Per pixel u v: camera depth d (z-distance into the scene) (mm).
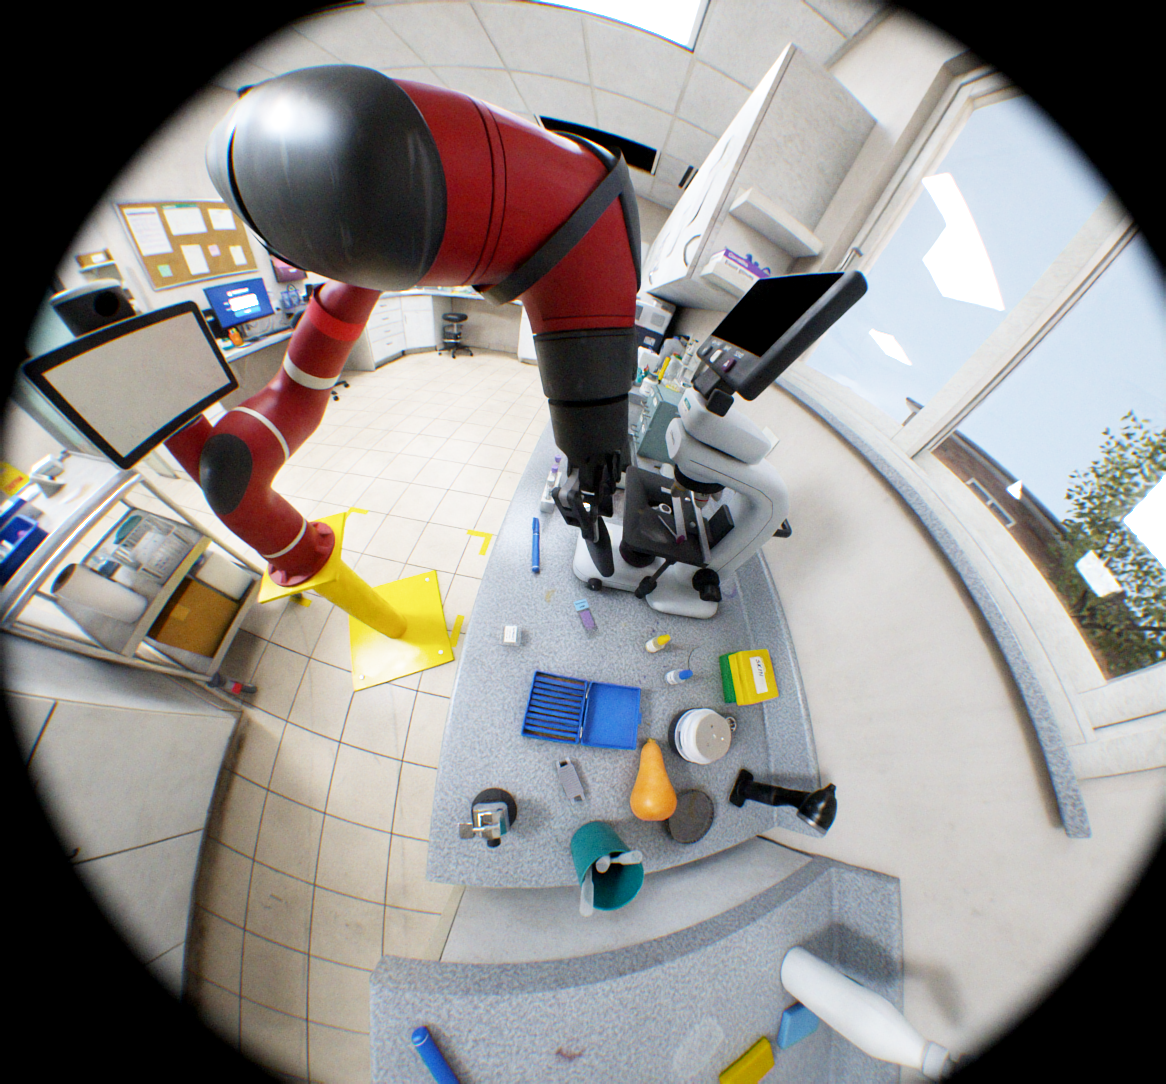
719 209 335
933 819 101
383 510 1168
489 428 1896
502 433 1903
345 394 1627
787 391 510
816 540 418
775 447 555
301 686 578
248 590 502
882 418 308
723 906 157
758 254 418
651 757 302
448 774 232
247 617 562
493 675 332
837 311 92
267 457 206
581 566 445
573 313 117
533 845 210
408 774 605
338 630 769
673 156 747
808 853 216
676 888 208
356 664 730
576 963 89
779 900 141
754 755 364
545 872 191
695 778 320
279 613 659
